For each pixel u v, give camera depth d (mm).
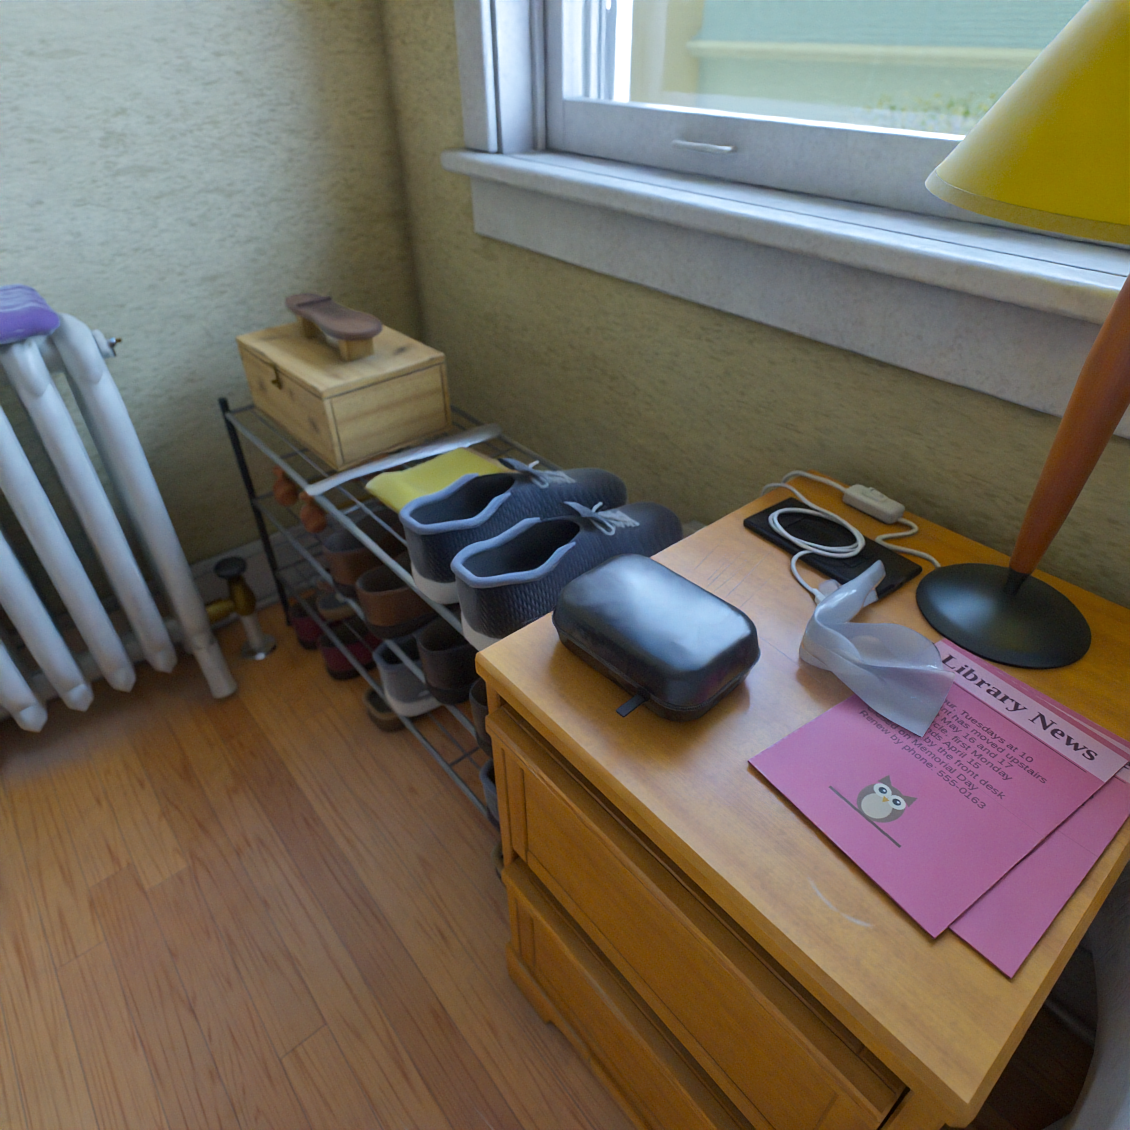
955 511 739
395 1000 879
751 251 782
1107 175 345
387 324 1381
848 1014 371
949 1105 338
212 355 1202
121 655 1116
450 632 898
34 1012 869
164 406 1190
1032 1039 847
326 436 975
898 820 448
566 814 576
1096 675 552
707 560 668
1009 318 618
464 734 1203
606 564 580
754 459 913
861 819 448
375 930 946
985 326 635
